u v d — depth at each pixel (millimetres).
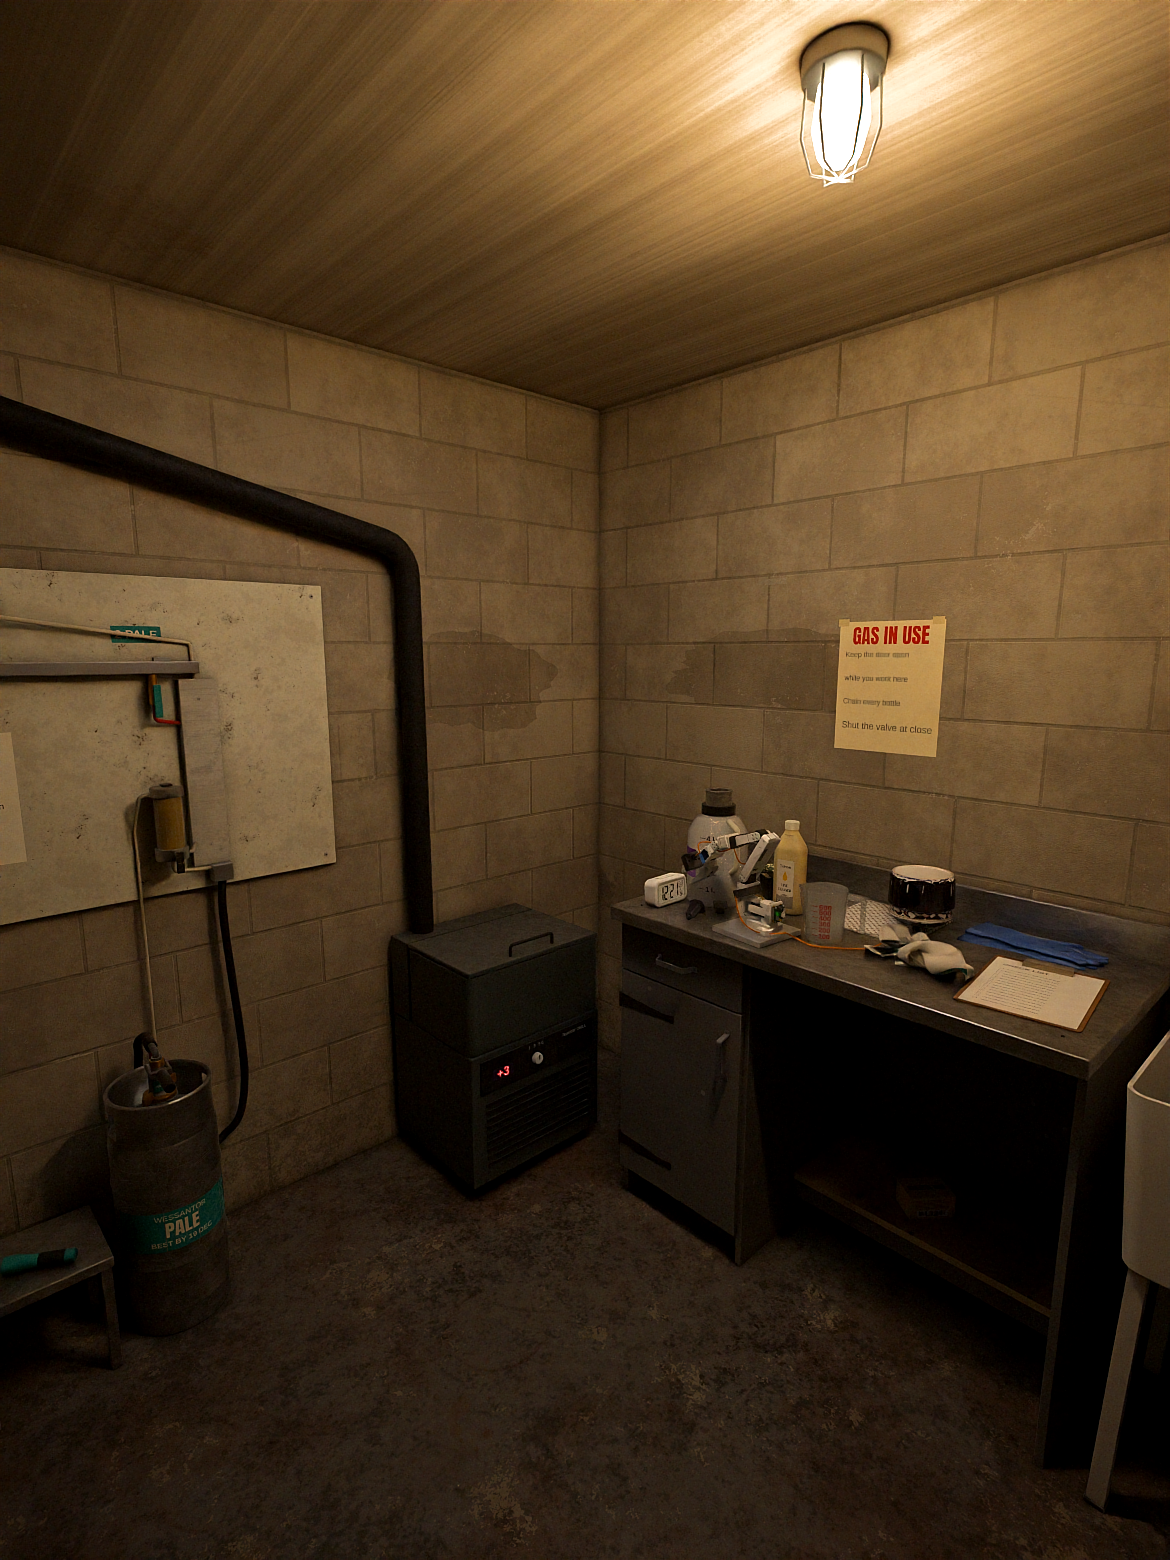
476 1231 2245
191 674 2044
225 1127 2282
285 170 1442
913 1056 2280
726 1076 2039
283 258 1764
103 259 1768
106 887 1981
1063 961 1814
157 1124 1815
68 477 1836
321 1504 1527
